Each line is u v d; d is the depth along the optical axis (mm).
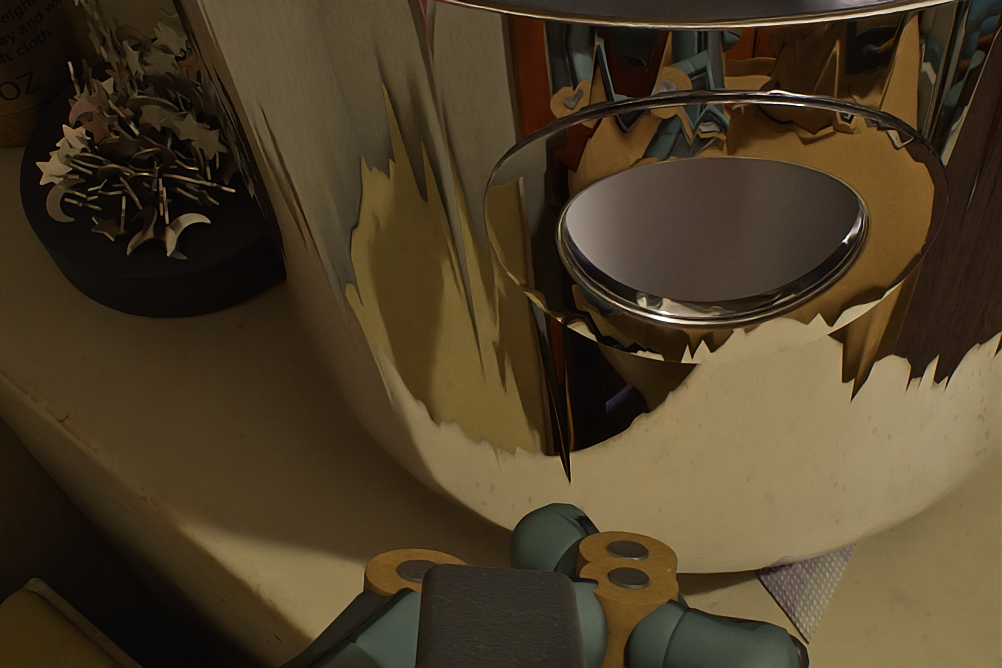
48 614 681
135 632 896
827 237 409
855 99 181
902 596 354
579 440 272
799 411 255
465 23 179
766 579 359
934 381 258
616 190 425
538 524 234
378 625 175
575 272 219
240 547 382
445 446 303
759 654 181
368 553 377
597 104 185
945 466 301
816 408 255
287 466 393
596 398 255
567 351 243
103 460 403
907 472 293
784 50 173
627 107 183
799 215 414
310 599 372
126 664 684
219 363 414
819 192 417
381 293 258
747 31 170
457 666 116
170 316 421
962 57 178
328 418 400
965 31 173
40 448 654
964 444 295
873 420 264
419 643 122
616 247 414
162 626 919
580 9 440
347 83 204
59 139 437
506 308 237
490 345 251
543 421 269
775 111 180
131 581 860
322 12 192
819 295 219
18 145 464
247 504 389
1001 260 227
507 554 372
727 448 266
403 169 215
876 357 242
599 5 440
